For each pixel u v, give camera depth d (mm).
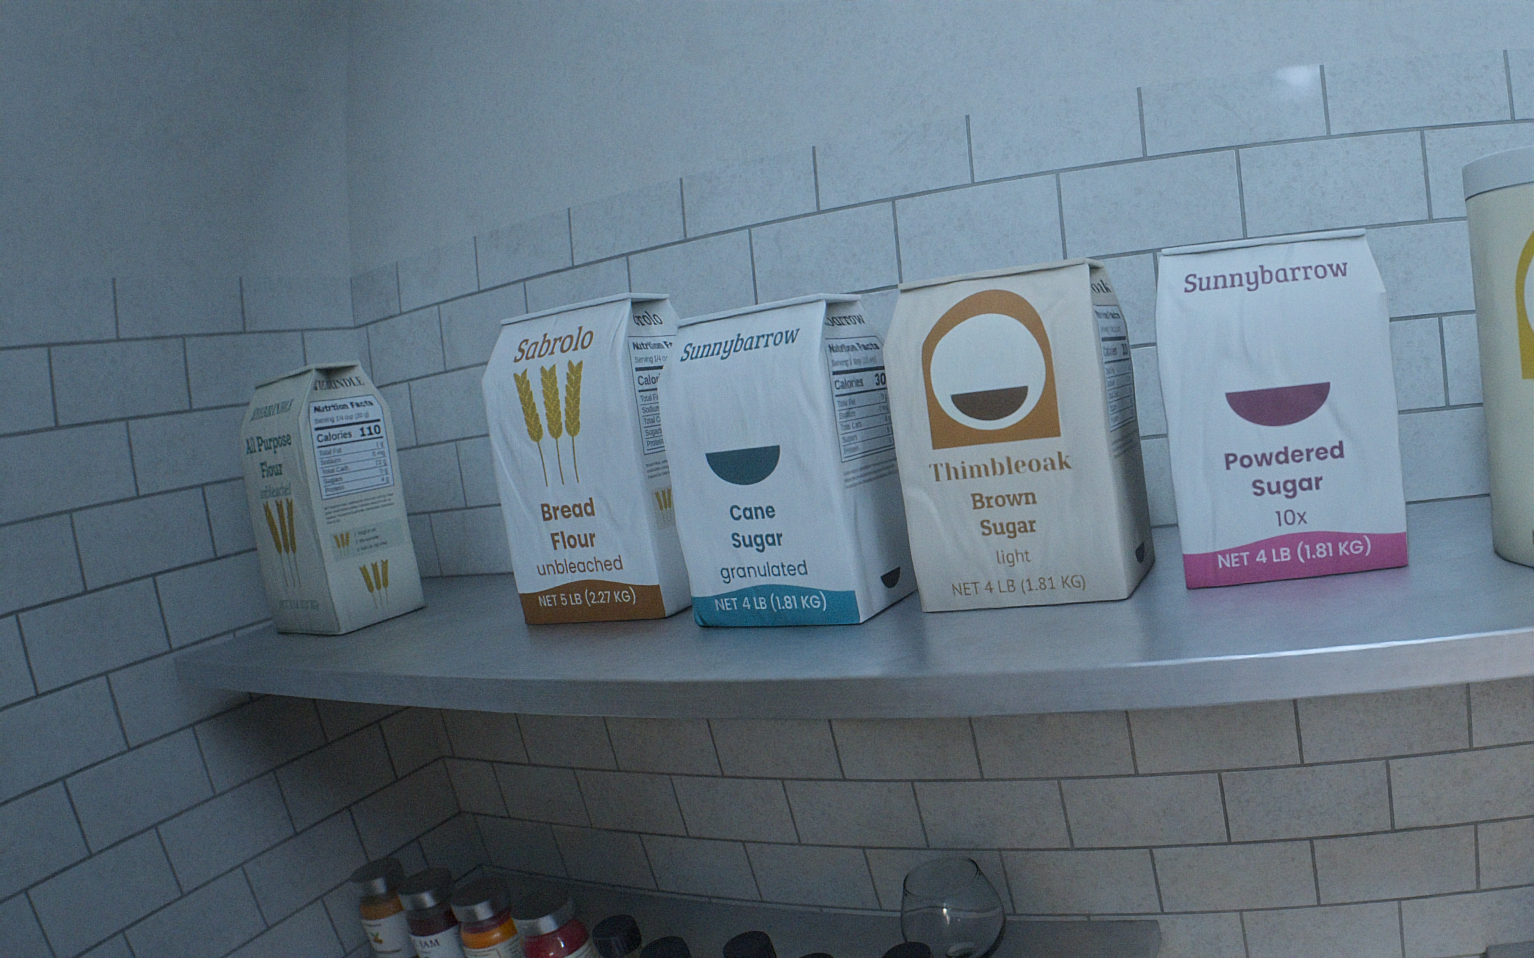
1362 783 769
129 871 380
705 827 796
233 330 574
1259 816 775
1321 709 761
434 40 694
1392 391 533
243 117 567
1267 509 539
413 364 740
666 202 715
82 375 401
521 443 539
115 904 356
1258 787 772
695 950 719
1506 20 685
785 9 692
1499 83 692
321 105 669
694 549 525
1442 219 707
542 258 723
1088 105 700
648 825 799
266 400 531
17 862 271
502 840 813
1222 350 528
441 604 638
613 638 515
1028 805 779
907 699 430
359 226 721
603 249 721
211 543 537
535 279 726
